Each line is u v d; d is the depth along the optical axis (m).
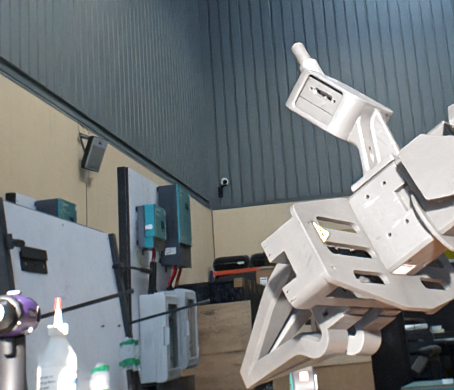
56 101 8.015
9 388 1.346
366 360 4.149
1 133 6.663
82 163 8.290
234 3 15.983
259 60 15.648
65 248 3.157
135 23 11.150
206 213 14.521
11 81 6.960
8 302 1.295
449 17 15.551
